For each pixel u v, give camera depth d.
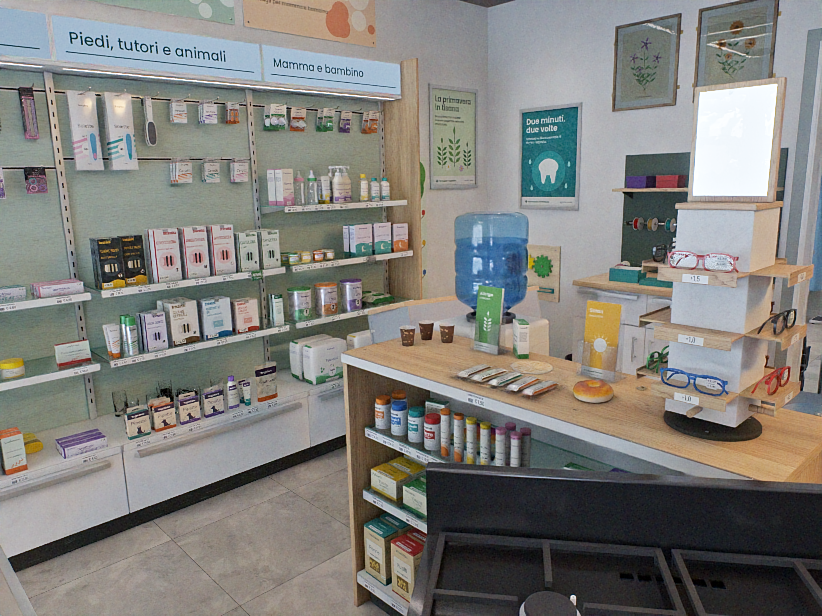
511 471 1.007
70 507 2.536
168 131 3.022
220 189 3.245
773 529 0.946
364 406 2.118
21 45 2.411
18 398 2.732
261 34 3.303
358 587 2.215
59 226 2.752
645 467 1.731
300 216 3.602
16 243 2.648
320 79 3.354
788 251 3.297
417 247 3.867
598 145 4.008
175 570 2.465
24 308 2.442
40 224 2.700
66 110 2.710
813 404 2.377
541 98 4.261
